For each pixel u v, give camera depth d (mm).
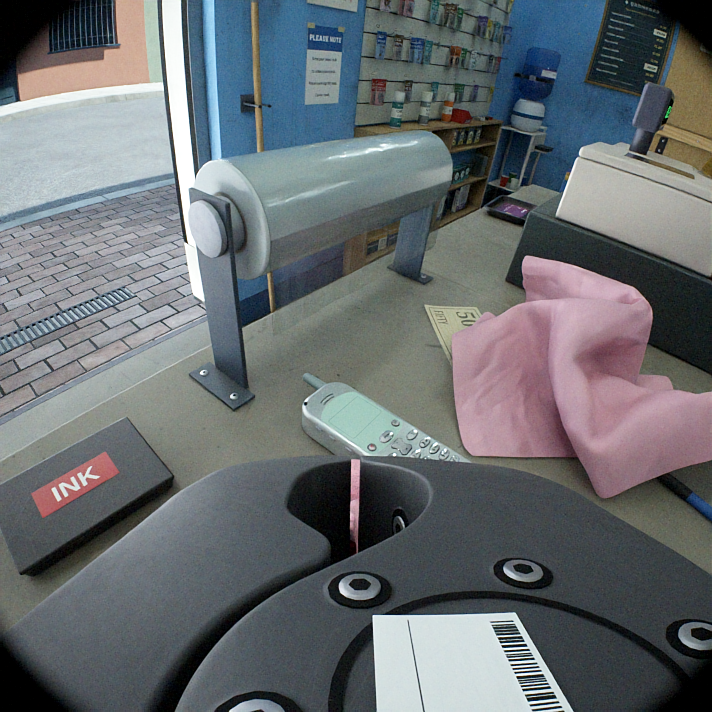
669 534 264
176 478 263
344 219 296
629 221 418
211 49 1191
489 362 343
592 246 448
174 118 1468
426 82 2118
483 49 2409
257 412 315
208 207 237
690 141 1350
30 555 193
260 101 1340
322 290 469
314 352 380
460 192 3009
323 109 1674
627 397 294
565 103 3086
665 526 269
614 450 262
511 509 53
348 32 1559
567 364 281
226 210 233
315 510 78
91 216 2747
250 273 271
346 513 94
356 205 299
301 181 258
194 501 53
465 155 2967
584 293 351
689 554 252
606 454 264
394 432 283
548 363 313
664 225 398
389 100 1953
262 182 238
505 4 2345
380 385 354
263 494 57
